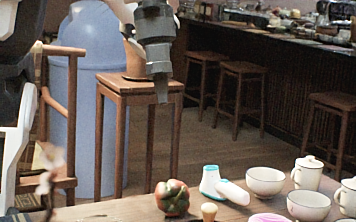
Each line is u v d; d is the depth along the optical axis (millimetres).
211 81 4990
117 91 2103
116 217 1086
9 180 1275
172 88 2195
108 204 1143
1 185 1236
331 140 3417
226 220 1104
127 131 2975
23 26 1225
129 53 2200
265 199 1220
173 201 1082
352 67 3454
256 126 4428
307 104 3850
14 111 1312
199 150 3780
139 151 3681
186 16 4856
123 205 1143
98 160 2422
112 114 2813
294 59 3952
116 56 2741
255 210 1159
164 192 1079
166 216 1104
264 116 4113
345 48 3245
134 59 2199
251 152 3808
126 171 3053
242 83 3965
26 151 1932
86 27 2659
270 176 1268
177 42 4962
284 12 4677
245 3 5772
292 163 3635
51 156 441
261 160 3656
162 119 4506
